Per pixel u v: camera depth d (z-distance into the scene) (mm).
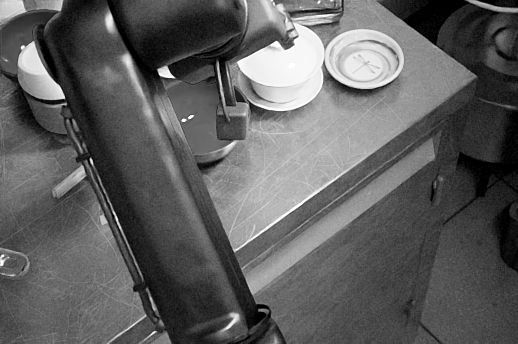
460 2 2343
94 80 619
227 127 718
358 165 1053
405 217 1257
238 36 693
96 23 610
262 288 1095
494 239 1980
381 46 1140
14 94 1132
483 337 1842
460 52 1854
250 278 1076
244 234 997
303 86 1069
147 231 634
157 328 660
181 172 627
